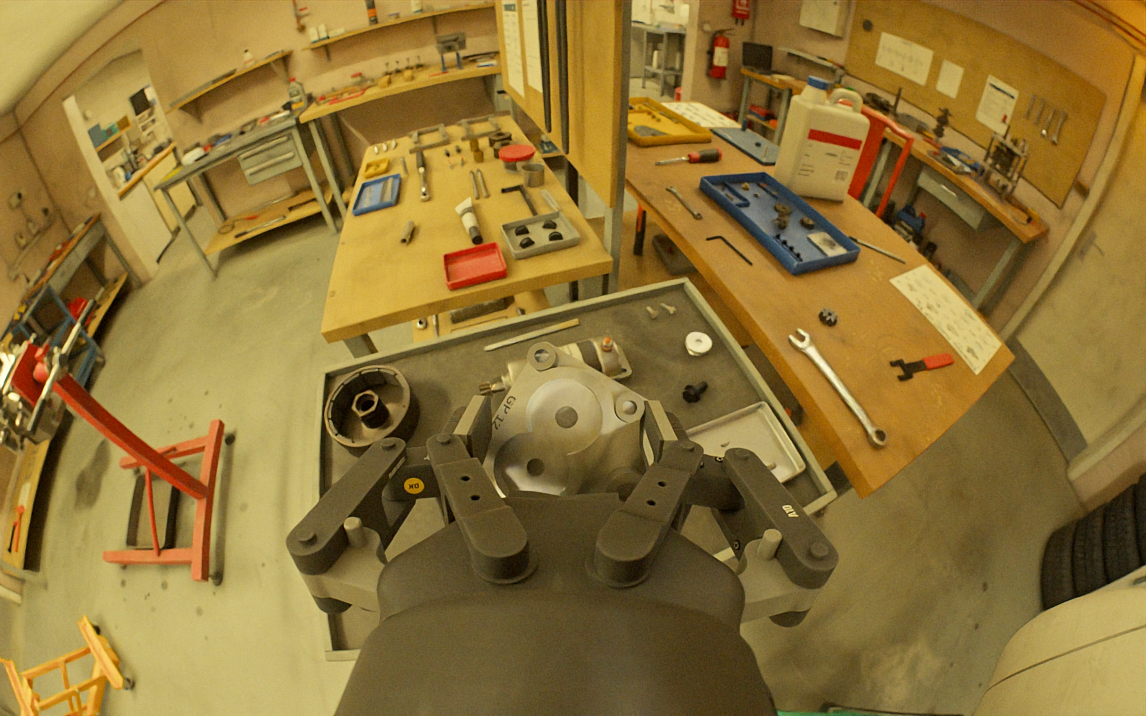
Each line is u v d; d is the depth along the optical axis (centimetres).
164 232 269.0
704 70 285.4
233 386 158.9
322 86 209.6
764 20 242.6
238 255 242.4
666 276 130.7
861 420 42.3
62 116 95.3
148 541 98.4
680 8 377.9
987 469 111.0
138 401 150.1
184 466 126.9
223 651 77.8
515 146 88.6
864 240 70.4
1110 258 61.9
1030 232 86.8
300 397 155.0
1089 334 82.9
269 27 160.5
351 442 43.8
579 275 65.6
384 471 10.7
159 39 118.5
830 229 69.7
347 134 243.7
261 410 149.9
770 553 8.3
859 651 79.6
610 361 49.6
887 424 42.0
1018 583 71.5
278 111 199.2
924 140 144.3
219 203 232.6
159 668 62.0
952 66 117.1
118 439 70.3
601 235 147.3
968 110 121.3
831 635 86.0
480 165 93.2
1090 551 43.0
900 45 143.6
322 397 51.4
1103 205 58.9
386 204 80.7
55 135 99.1
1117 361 63.4
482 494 9.4
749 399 51.0
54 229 135.8
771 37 246.0
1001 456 112.9
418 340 119.1
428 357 57.6
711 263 64.2
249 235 218.5
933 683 61.4
